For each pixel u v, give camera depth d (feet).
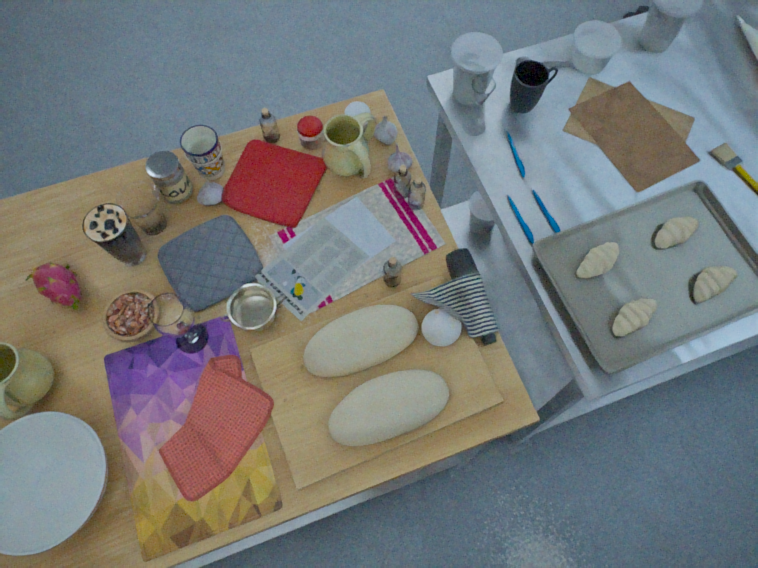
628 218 4.567
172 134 8.453
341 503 5.828
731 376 7.120
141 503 3.712
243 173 4.664
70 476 3.747
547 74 4.693
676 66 5.194
